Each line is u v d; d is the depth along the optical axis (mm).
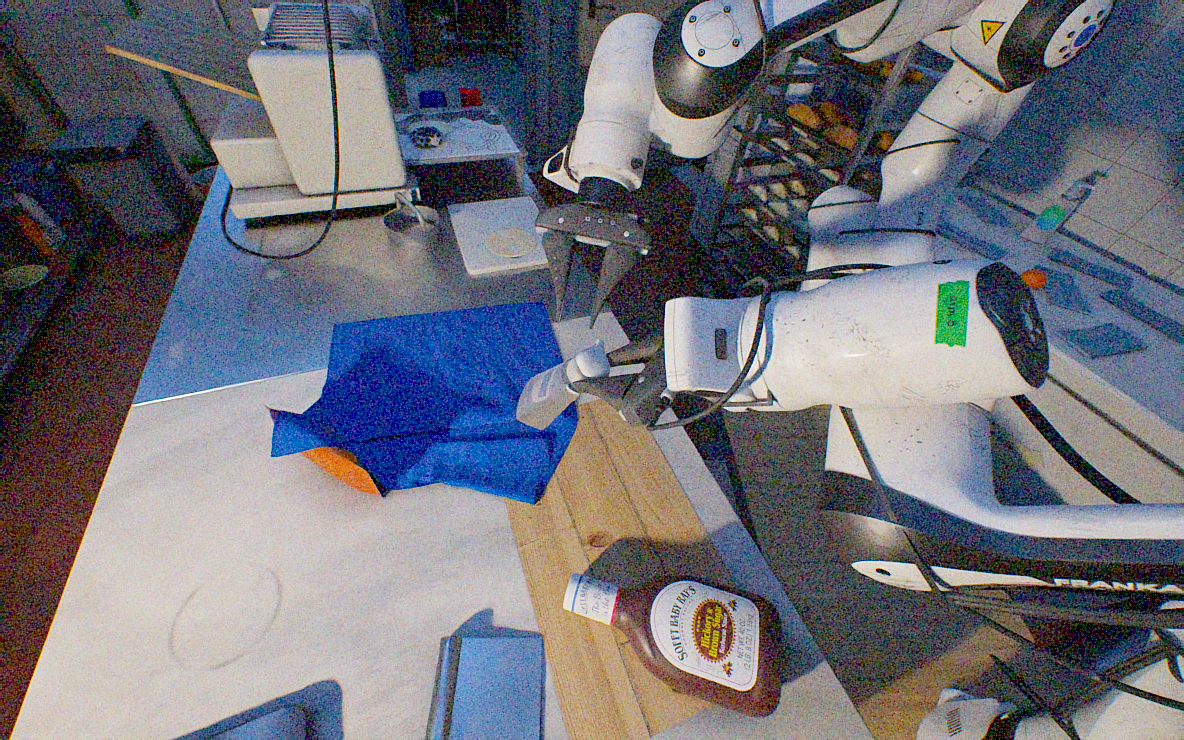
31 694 443
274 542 558
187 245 2347
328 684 467
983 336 220
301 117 917
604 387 418
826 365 269
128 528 555
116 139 2045
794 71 1891
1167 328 1060
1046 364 235
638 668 498
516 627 516
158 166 2272
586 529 601
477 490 623
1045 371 234
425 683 474
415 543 571
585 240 528
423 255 996
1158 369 965
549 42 2711
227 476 611
